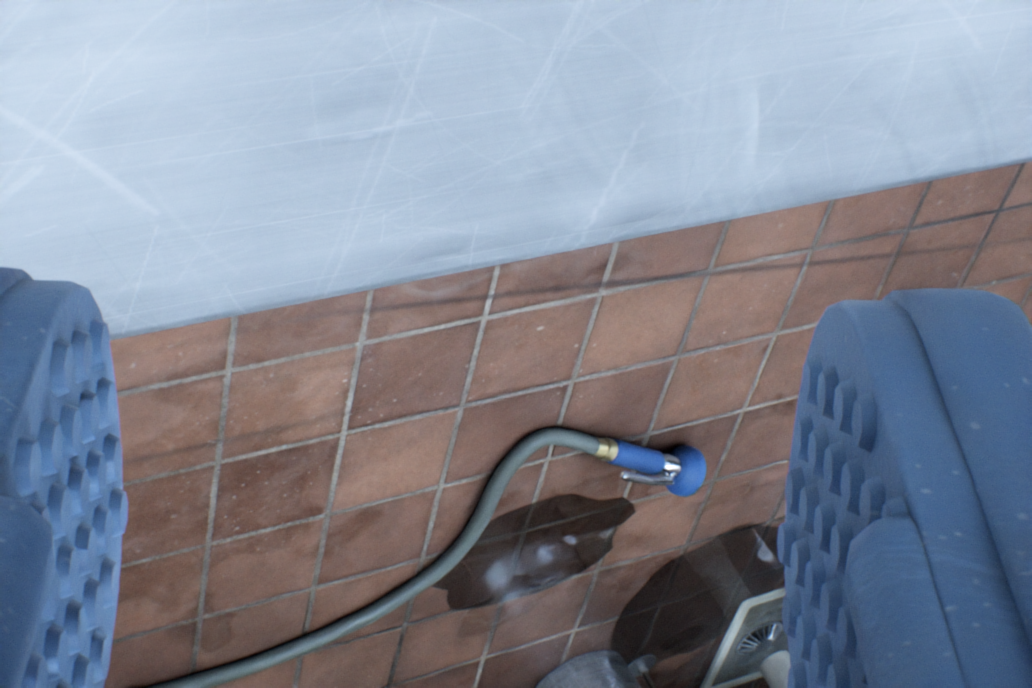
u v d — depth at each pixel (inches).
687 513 105.71
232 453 82.06
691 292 89.11
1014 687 2.88
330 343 79.44
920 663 2.95
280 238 19.10
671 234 84.83
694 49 19.84
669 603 113.36
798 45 20.59
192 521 84.50
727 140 21.29
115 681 91.56
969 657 2.93
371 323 79.70
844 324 3.88
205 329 75.08
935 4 21.17
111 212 17.74
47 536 3.21
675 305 89.32
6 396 3.44
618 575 107.52
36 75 16.11
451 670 106.88
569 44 18.90
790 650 4.41
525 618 106.25
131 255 18.29
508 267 81.14
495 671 109.51
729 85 20.57
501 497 95.18
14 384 3.47
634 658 116.96
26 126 16.48
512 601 104.02
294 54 17.30
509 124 19.39
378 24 17.50
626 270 85.33
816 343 4.18
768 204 22.62
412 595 96.63
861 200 89.89
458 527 95.45
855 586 3.20
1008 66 22.76
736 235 87.27
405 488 90.48
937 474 3.34
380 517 91.40
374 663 102.12
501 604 103.70
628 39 19.25
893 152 23.01
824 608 3.88
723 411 98.96
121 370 74.61
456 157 19.40
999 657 2.93
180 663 93.05
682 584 112.22
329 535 90.52
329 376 81.12
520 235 20.86
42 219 17.40
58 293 3.78
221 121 17.51
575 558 103.63
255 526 87.08
